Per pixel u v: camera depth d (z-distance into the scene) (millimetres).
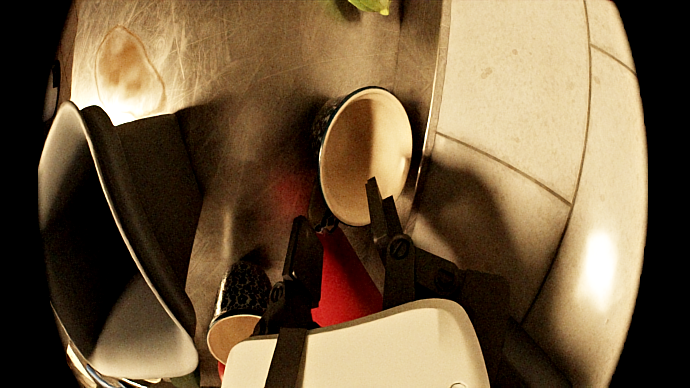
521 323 91
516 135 106
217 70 136
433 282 61
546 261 78
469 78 144
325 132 116
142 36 81
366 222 156
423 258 70
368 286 167
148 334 60
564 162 66
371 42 194
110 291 70
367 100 149
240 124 163
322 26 167
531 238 93
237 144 167
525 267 96
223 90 145
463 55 146
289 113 182
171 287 59
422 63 177
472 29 131
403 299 58
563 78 57
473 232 148
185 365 61
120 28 58
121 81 78
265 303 157
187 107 132
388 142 173
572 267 54
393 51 210
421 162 189
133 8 61
